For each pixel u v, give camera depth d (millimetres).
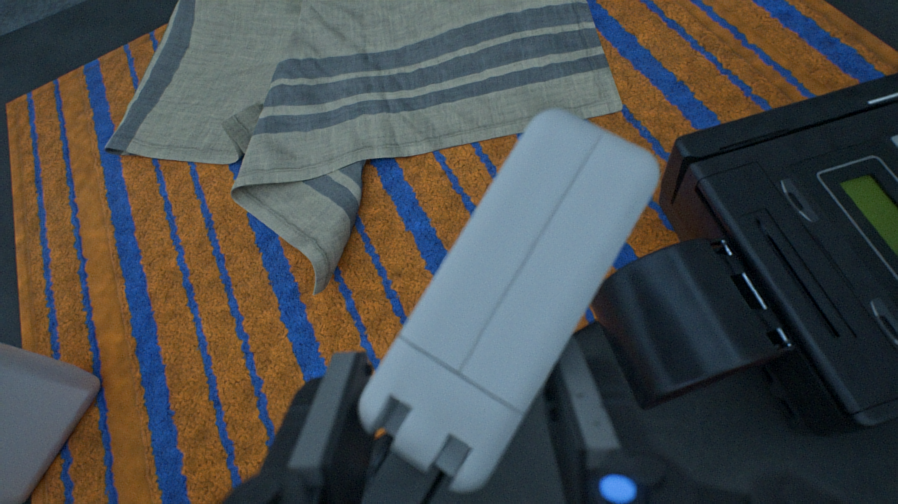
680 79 335
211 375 307
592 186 100
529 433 264
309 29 391
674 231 291
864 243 218
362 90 371
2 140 443
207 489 278
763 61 328
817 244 219
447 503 257
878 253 216
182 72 425
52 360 296
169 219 365
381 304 306
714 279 209
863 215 224
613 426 93
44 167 412
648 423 256
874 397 191
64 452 303
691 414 254
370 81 375
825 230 221
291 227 337
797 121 247
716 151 241
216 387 303
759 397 251
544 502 249
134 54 454
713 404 254
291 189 353
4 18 531
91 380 306
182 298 334
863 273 212
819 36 329
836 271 213
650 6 366
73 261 365
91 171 401
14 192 406
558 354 98
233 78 413
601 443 84
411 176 342
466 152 342
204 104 406
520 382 95
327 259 304
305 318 311
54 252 372
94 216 380
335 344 300
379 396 97
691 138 244
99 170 400
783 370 225
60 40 490
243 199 359
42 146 424
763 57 330
